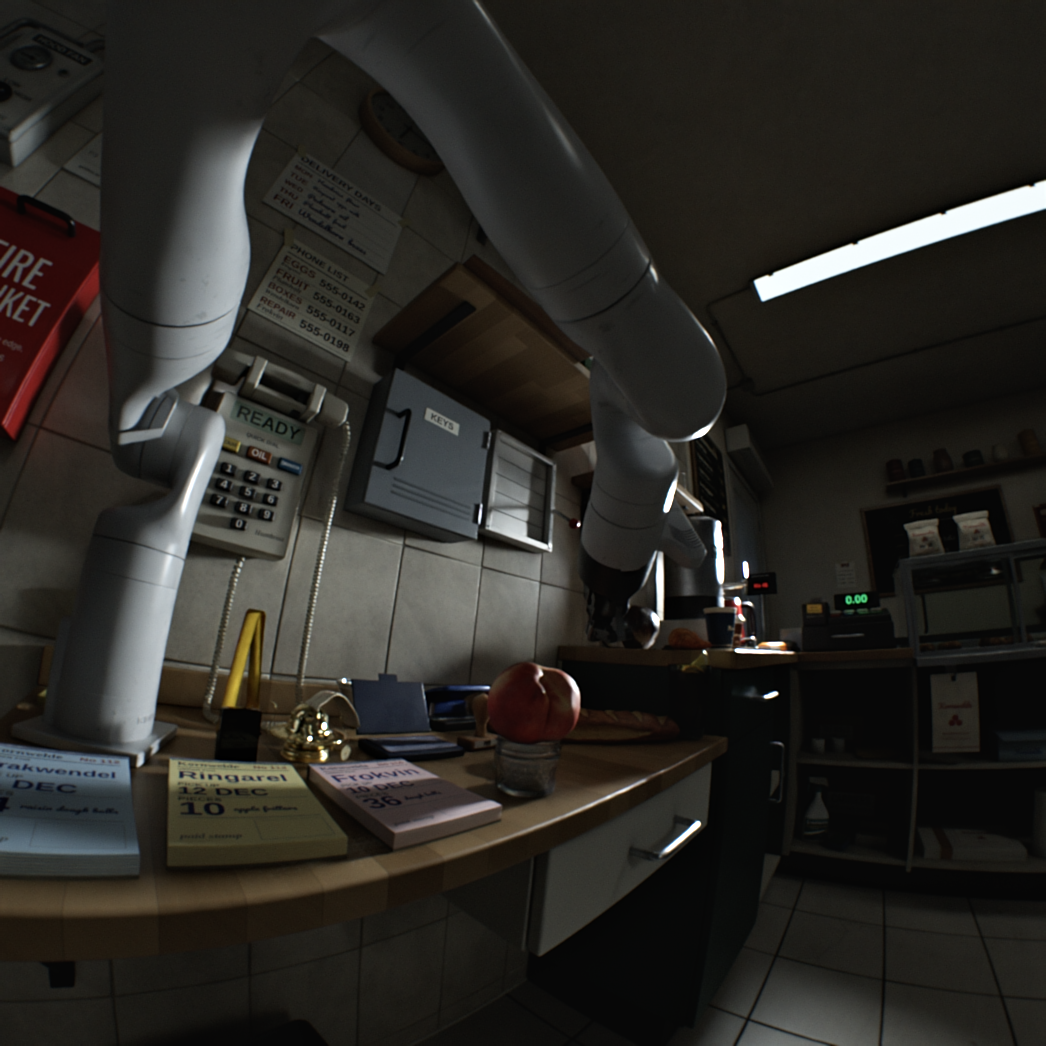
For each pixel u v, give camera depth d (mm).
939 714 957
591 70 1062
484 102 142
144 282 160
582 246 175
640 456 311
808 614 1457
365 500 628
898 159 1051
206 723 400
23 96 263
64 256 341
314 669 597
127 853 125
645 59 996
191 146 111
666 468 307
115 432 272
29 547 344
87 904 94
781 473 3310
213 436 355
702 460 2163
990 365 1865
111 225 134
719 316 2123
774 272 1727
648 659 851
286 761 349
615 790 379
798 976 629
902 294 1644
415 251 902
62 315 344
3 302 289
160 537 307
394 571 738
